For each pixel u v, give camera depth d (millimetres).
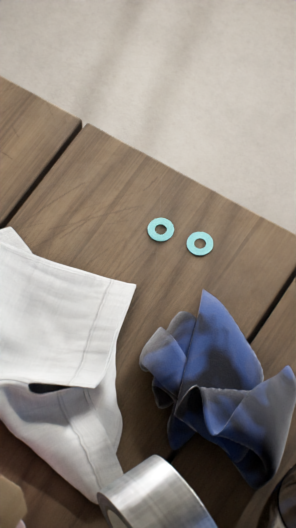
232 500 1116
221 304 1163
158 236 1223
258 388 1117
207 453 1134
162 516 1000
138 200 1241
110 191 1245
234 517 1110
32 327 1182
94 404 1142
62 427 1130
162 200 1240
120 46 2292
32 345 1174
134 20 2315
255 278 1204
